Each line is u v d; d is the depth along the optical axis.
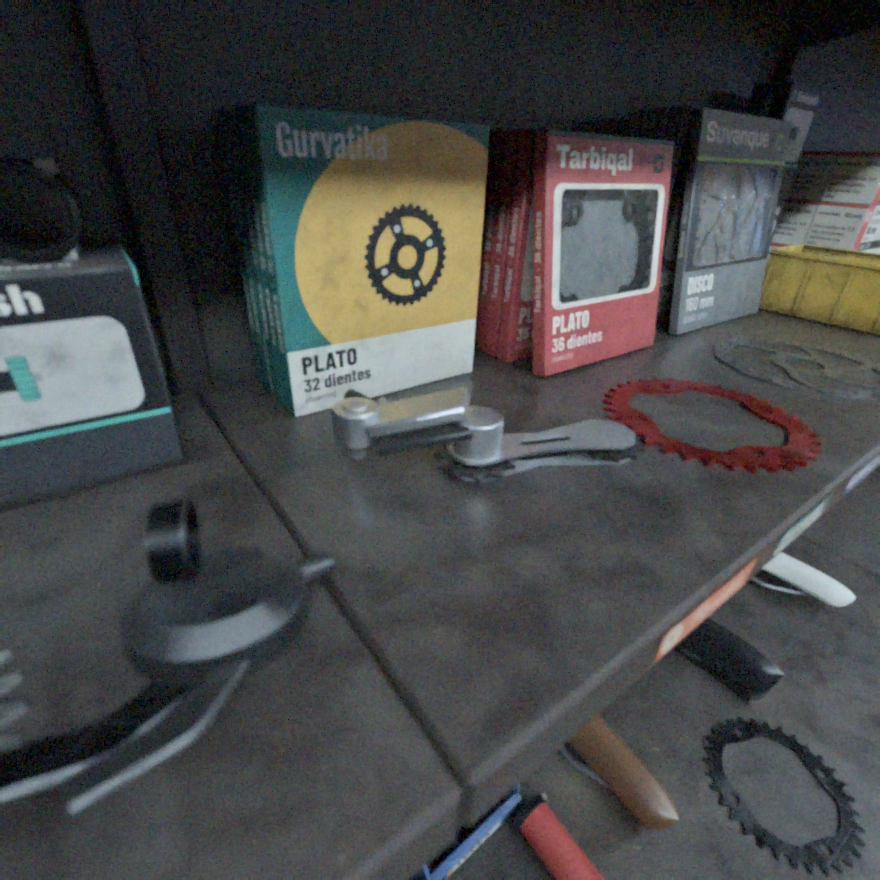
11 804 0.135
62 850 0.127
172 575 0.166
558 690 0.171
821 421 0.363
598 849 0.428
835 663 0.600
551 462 0.295
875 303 0.553
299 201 0.279
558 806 0.455
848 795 0.470
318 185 0.282
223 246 0.356
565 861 0.395
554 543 0.236
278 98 0.337
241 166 0.288
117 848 0.128
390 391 0.377
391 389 0.376
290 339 0.311
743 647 0.548
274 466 0.285
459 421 0.268
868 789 0.478
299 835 0.132
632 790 0.433
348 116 0.276
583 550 0.233
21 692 0.163
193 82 0.307
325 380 0.339
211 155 0.328
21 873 0.123
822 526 0.831
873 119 0.894
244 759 0.148
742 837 0.440
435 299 0.365
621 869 0.416
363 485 0.272
